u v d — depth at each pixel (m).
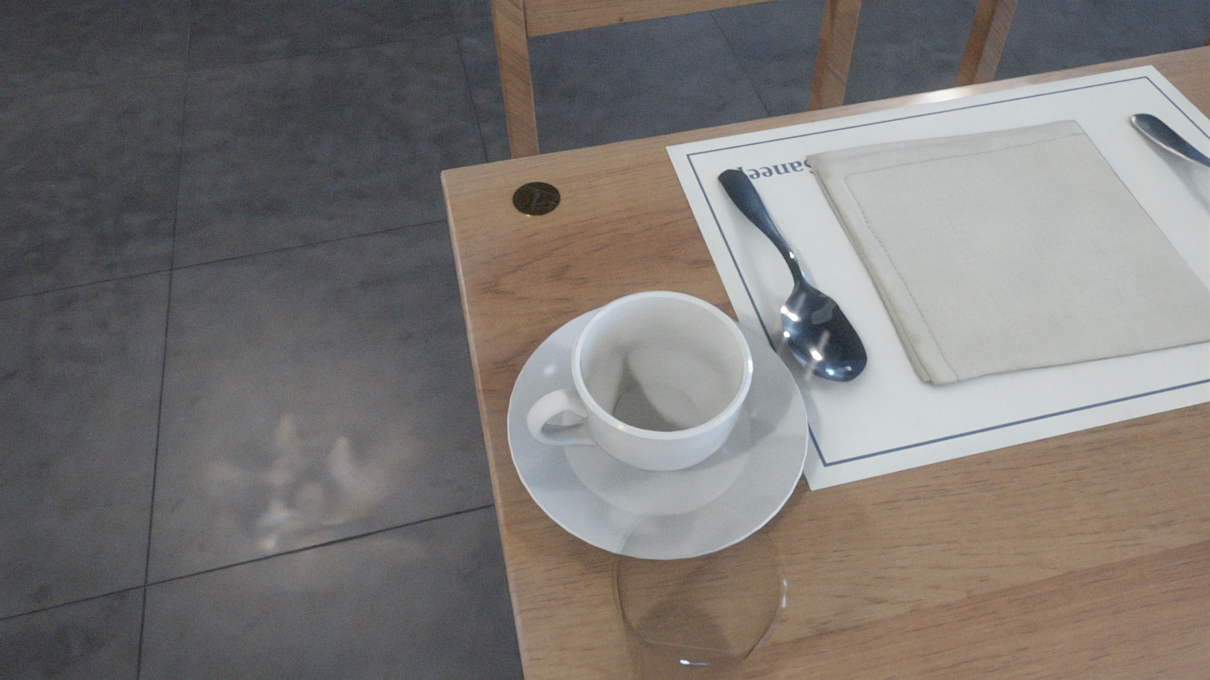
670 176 0.566
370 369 1.376
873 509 0.419
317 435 1.302
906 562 0.402
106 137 1.732
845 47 0.996
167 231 1.569
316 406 1.334
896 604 0.390
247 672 1.091
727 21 1.962
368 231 1.565
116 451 1.289
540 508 0.421
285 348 1.404
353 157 1.689
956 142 0.580
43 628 1.128
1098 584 0.395
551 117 1.759
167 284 1.491
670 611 0.389
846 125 0.595
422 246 1.541
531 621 0.387
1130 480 0.427
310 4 2.020
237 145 1.714
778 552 0.406
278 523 1.215
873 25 1.946
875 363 0.471
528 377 0.449
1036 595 0.392
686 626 0.385
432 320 1.437
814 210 0.544
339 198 1.618
